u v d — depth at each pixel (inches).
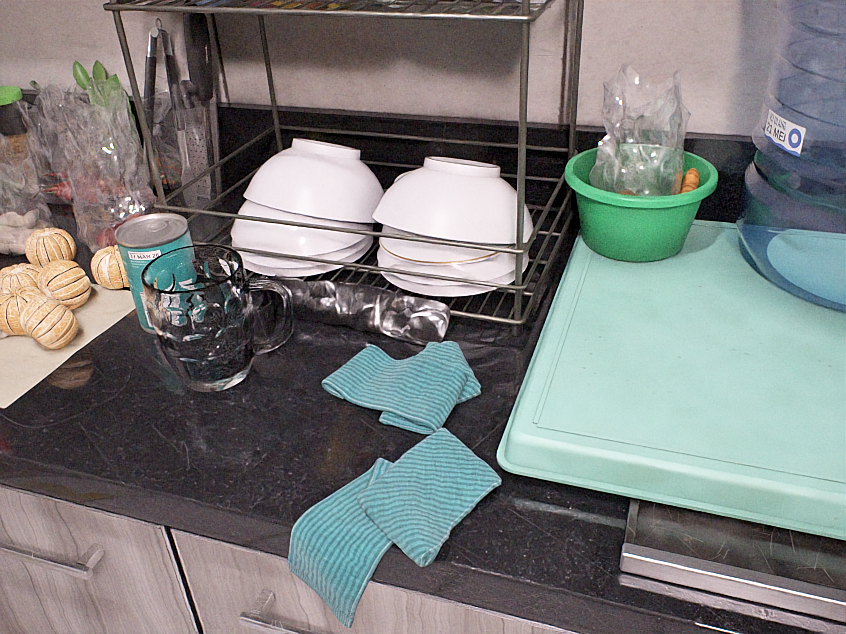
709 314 29.12
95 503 26.48
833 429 23.48
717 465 22.42
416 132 41.56
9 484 27.70
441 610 24.63
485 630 24.44
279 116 43.79
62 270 33.63
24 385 30.15
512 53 38.54
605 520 23.10
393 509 22.74
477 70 39.57
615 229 31.82
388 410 27.09
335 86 42.65
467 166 32.39
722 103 36.58
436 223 31.35
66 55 47.40
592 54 37.32
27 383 30.25
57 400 29.29
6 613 35.68
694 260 32.65
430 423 26.29
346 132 41.67
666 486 22.77
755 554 21.52
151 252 30.72
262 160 45.76
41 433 27.70
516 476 24.82
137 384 29.92
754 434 23.45
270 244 34.66
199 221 42.30
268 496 24.57
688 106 37.15
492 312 33.14
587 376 26.24
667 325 28.62
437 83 40.64
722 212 38.46
